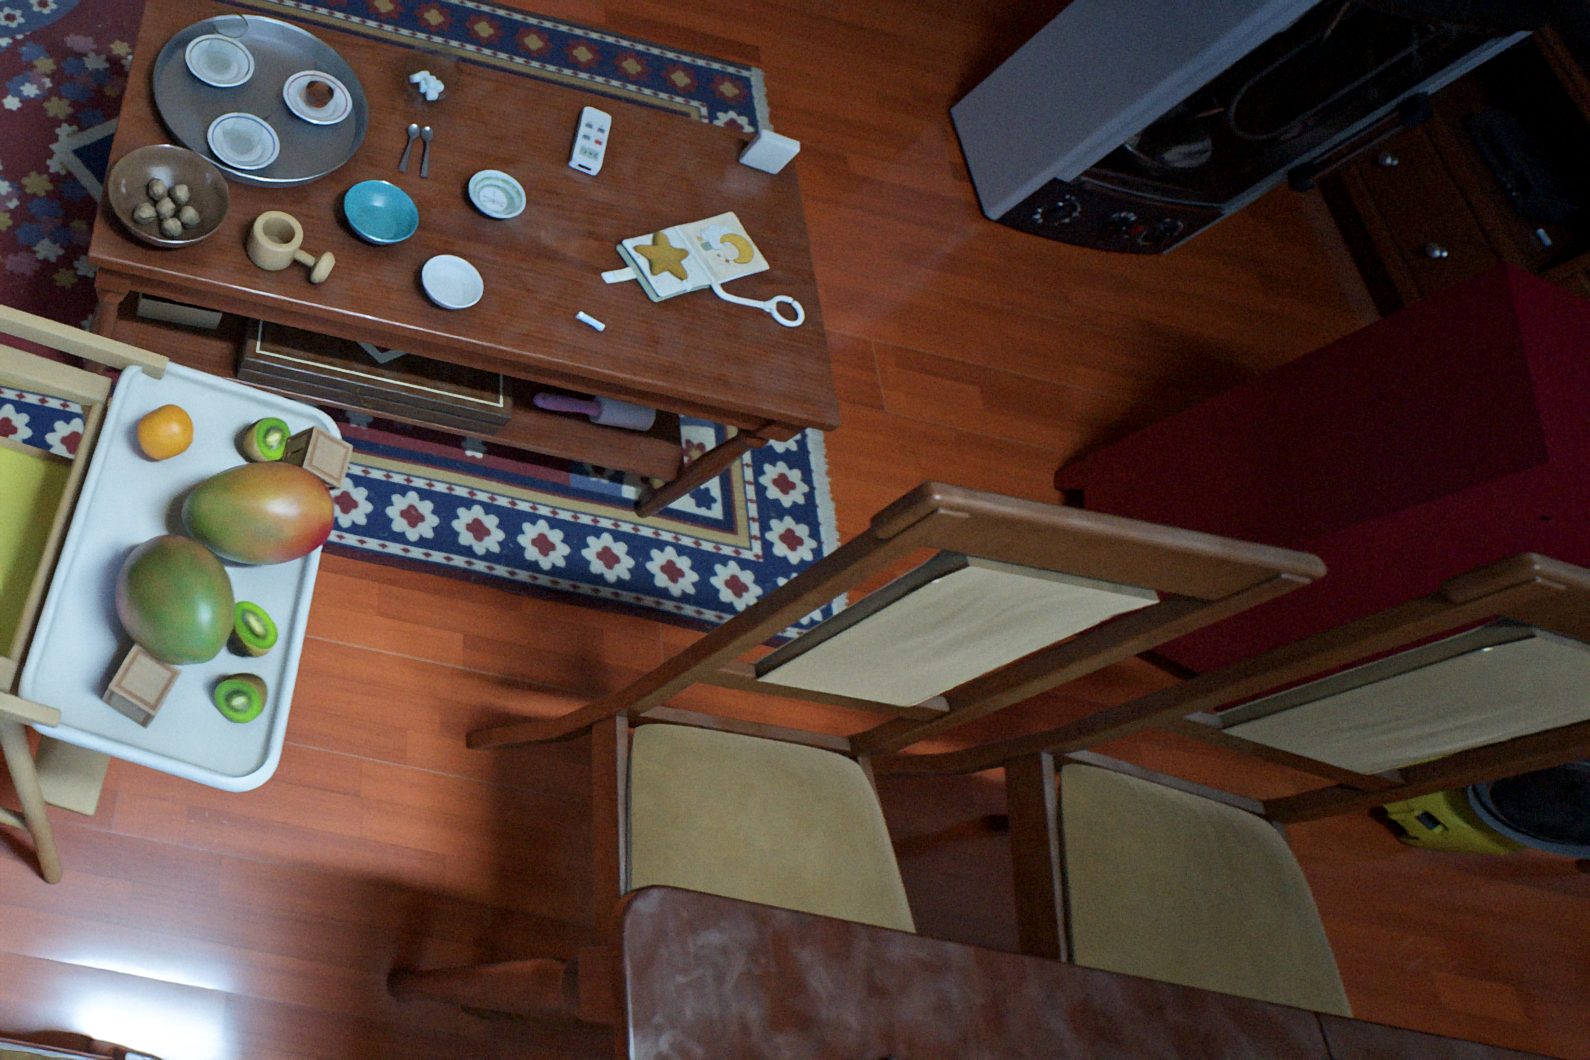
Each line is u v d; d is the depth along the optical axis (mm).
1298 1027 948
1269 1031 942
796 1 2792
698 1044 862
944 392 2257
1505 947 1874
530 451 2016
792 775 1291
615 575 1919
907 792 1829
